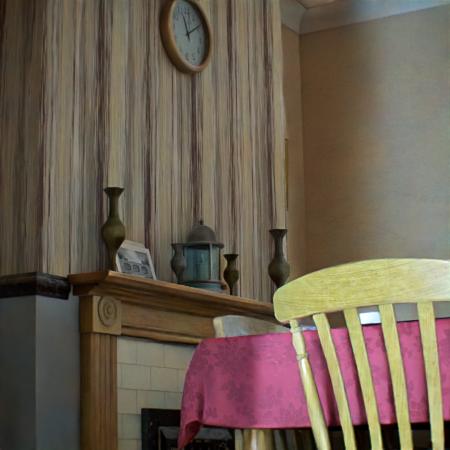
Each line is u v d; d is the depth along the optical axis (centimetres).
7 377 314.0
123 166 356.3
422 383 226.5
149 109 372.5
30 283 312.5
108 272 318.0
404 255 514.6
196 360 252.5
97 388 324.1
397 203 520.5
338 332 238.0
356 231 529.1
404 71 529.1
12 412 311.1
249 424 244.8
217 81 412.6
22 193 321.8
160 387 357.1
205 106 403.3
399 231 517.8
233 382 249.5
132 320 343.9
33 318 312.3
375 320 266.1
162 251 369.5
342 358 236.8
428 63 523.3
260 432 248.9
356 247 527.8
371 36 541.1
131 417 342.1
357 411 233.0
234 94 422.3
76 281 323.3
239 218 414.7
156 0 383.7
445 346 225.2
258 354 247.3
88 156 341.3
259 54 443.1
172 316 362.7
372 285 214.9
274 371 244.6
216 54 414.3
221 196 405.5
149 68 375.3
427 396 225.5
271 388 244.4
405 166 521.3
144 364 351.3
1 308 319.1
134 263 350.7
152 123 373.1
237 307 383.4
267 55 448.8
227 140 413.8
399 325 231.1
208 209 396.9
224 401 247.2
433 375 211.5
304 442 304.9
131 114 363.3
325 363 238.6
